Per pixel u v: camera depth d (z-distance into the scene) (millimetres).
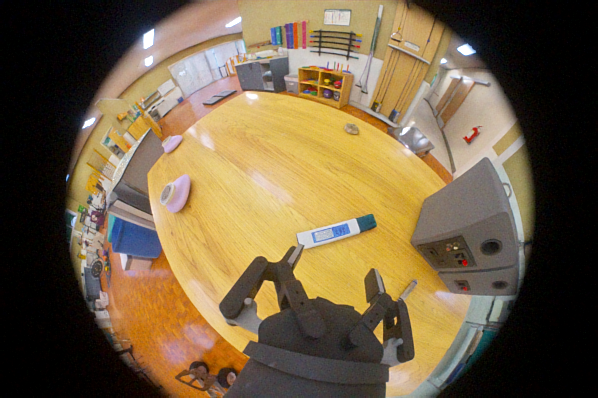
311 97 1793
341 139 313
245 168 280
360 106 1688
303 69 1386
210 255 207
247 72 1644
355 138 317
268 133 327
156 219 235
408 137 965
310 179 264
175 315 615
